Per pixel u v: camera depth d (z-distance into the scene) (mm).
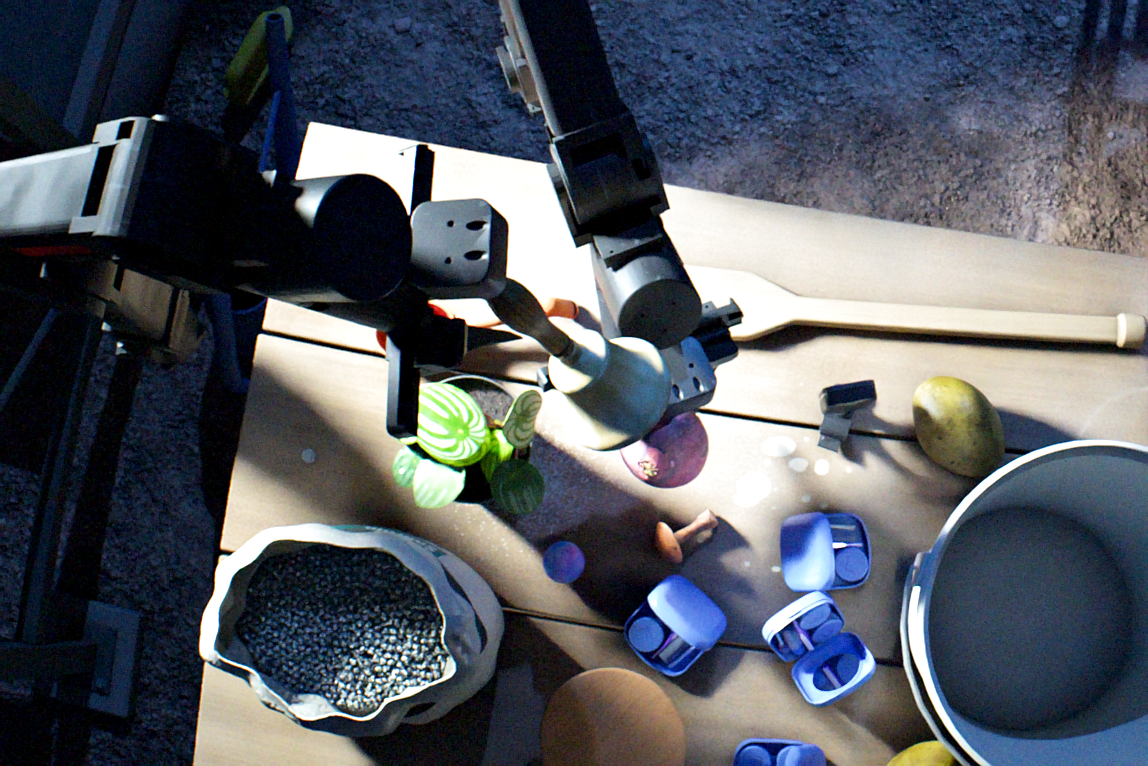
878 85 2072
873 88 2069
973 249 1287
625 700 1012
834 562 1084
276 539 877
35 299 728
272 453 1063
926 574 930
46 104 1554
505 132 1907
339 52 1883
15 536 1518
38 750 1424
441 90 1904
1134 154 2133
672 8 2036
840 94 2053
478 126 1900
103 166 594
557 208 1205
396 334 712
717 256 1226
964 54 2124
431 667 915
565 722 993
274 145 1811
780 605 1130
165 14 1747
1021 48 2151
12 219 637
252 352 1560
